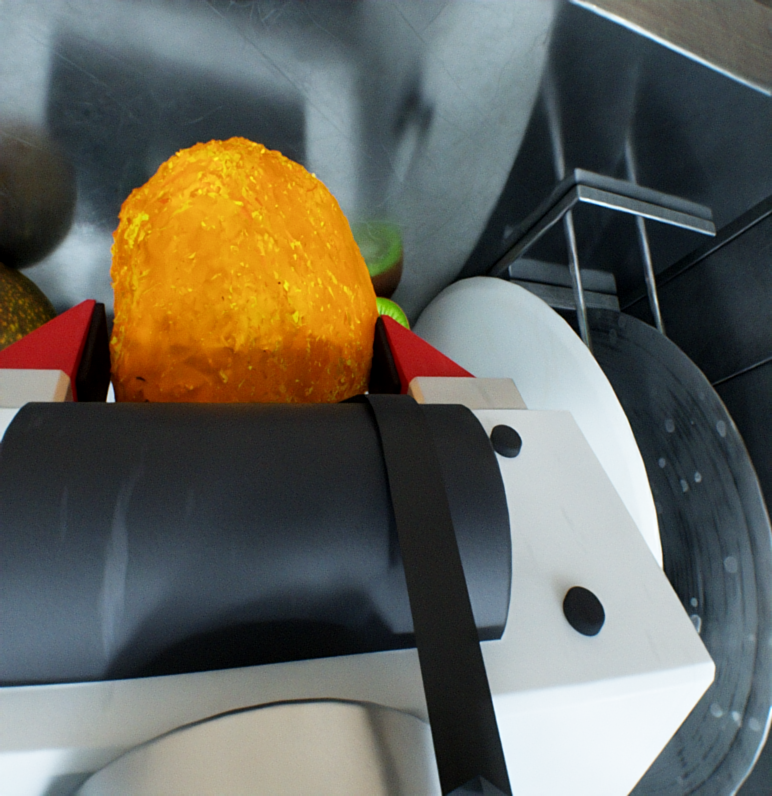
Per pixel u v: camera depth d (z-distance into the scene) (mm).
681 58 241
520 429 111
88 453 69
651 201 334
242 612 69
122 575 65
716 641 314
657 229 344
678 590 333
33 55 212
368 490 74
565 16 220
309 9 209
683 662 82
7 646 63
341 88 241
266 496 71
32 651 63
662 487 343
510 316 340
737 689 305
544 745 81
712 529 316
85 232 312
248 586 69
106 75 225
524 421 113
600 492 103
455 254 365
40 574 63
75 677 66
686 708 86
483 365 360
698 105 266
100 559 65
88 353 126
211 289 120
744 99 264
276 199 127
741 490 302
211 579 68
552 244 348
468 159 287
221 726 59
